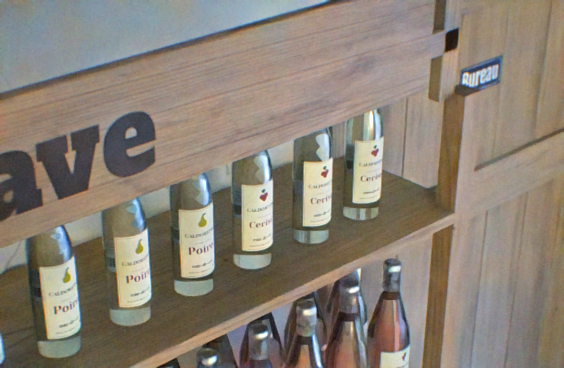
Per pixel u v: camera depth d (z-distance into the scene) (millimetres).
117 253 1562
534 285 3448
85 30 1713
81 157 1361
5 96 1262
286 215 1935
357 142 1833
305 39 1544
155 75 1391
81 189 1379
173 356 1599
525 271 3378
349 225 1904
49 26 1668
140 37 1788
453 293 2038
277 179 2056
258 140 1556
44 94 1291
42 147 1317
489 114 2939
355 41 1614
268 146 1574
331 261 1800
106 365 1552
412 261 2955
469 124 1873
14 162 1298
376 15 1623
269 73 1522
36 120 1297
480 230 3122
